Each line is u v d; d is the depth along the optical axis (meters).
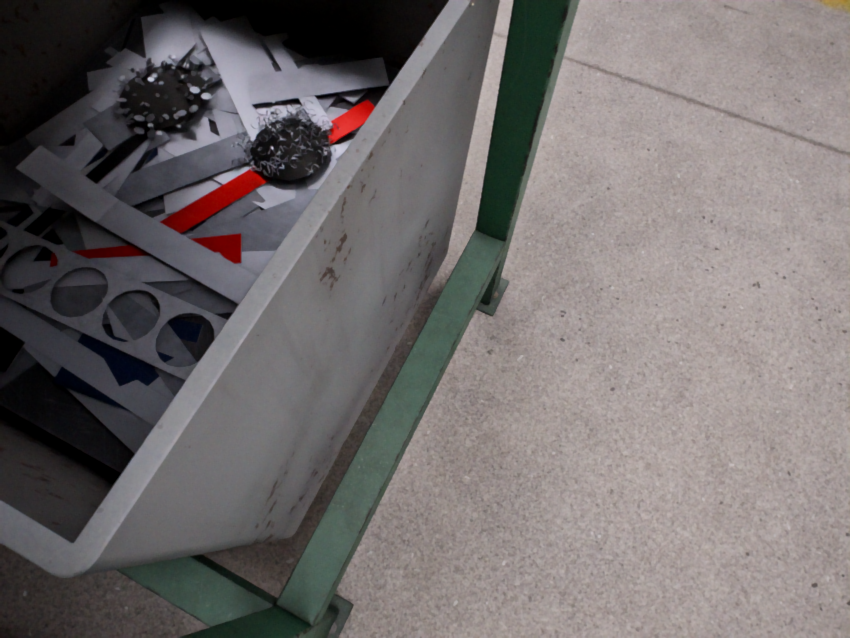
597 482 0.703
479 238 0.639
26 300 0.379
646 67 0.995
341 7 0.465
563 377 0.759
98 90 0.465
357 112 0.454
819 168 0.905
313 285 0.297
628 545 0.673
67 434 0.351
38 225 0.408
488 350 0.775
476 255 0.629
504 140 0.499
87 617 0.640
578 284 0.817
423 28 0.445
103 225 0.404
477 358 0.770
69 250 0.399
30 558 0.207
